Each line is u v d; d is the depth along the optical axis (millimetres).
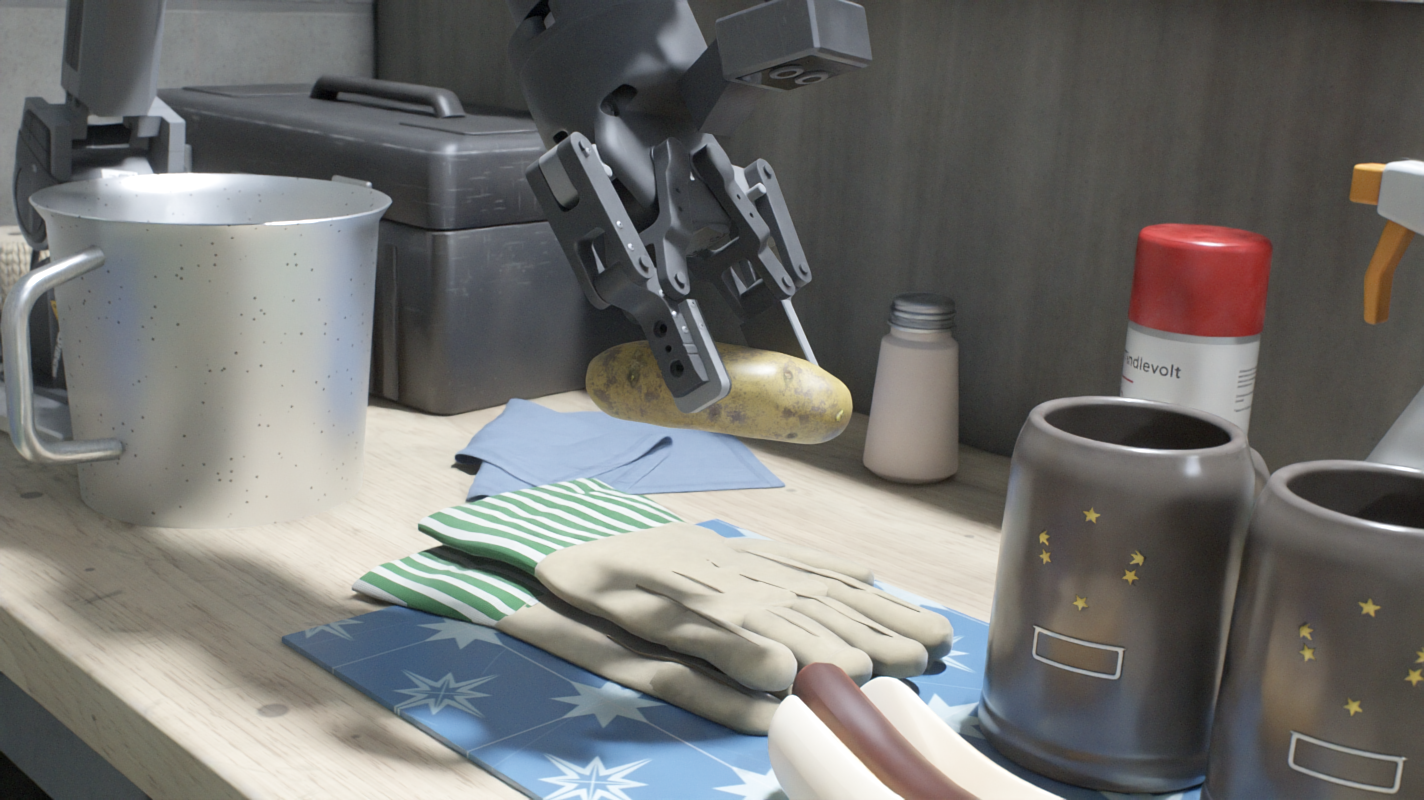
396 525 857
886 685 578
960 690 684
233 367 816
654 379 608
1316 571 518
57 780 873
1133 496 577
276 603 749
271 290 813
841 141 1102
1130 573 583
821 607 700
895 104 1064
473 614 729
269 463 840
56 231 819
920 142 1053
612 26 616
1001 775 526
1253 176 891
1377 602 507
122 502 842
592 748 618
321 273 830
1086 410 648
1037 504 600
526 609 734
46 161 959
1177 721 597
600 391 617
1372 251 850
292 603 749
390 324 1063
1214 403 795
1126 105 941
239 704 648
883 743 545
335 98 1259
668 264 593
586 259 590
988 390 1042
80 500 873
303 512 862
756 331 655
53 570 775
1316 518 520
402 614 735
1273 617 533
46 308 1032
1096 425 654
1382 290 702
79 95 958
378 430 1026
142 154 1015
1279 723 533
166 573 778
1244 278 781
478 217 1037
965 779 535
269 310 815
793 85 622
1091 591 589
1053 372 1004
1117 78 943
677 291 590
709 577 726
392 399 1089
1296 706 527
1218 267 778
